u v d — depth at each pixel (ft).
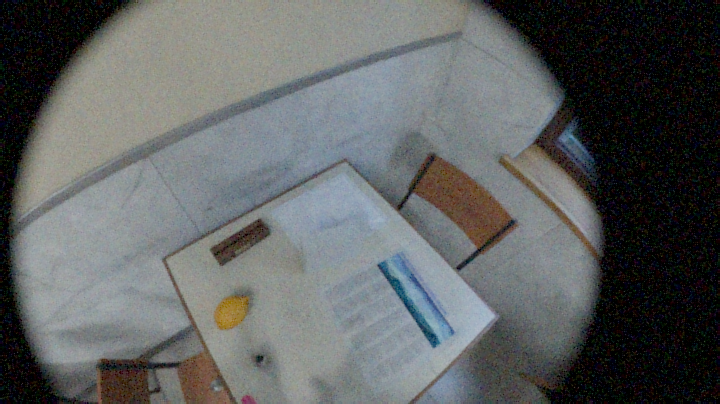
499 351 4.366
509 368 4.218
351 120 2.722
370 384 2.017
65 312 2.229
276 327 2.223
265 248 2.572
